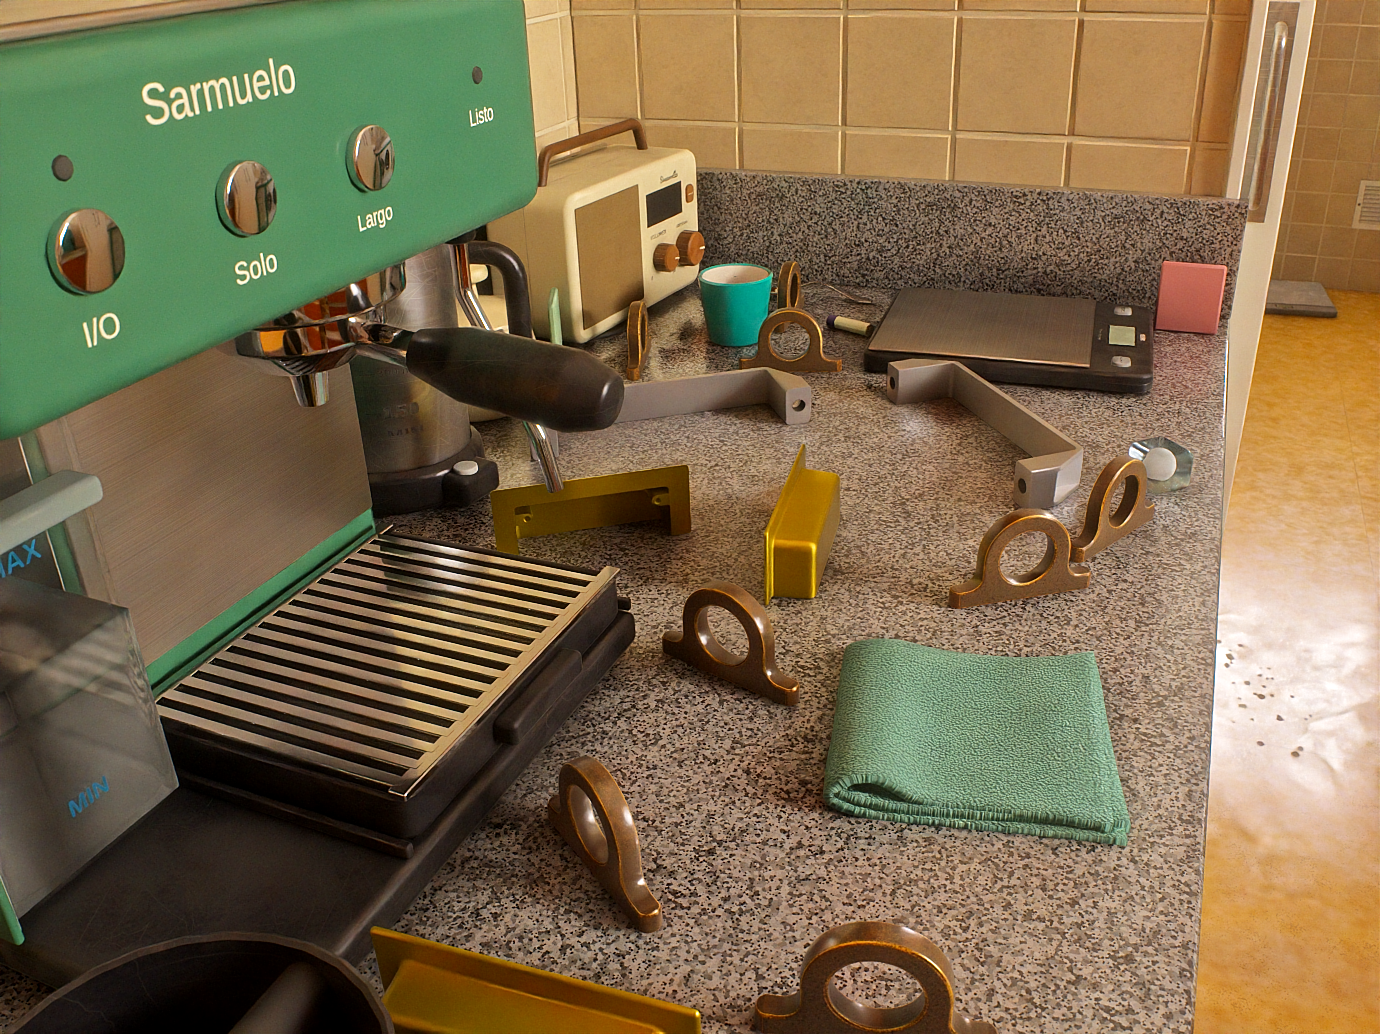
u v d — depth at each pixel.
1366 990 1.425
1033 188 1.036
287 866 0.444
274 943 0.316
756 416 0.870
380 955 0.397
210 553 0.528
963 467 0.783
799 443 0.826
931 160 1.077
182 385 0.498
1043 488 0.720
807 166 1.124
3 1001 0.424
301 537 0.583
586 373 0.415
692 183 1.103
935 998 0.380
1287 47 0.963
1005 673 0.570
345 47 0.384
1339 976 1.447
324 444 0.588
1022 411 0.794
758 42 1.090
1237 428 1.116
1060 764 0.506
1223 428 0.823
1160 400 0.869
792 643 0.611
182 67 0.325
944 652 0.585
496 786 0.492
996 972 0.422
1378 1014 1.394
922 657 0.575
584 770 0.453
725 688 0.580
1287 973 1.456
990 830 0.485
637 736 0.550
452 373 0.429
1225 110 0.967
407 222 0.429
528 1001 0.377
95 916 0.423
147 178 0.321
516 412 0.427
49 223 0.295
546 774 0.528
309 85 0.372
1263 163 0.977
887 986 0.419
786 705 0.565
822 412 0.872
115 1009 0.314
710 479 0.782
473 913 0.457
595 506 0.723
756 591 0.657
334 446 0.595
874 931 0.378
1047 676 0.562
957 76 1.039
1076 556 0.669
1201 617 0.617
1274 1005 1.415
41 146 0.290
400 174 0.421
